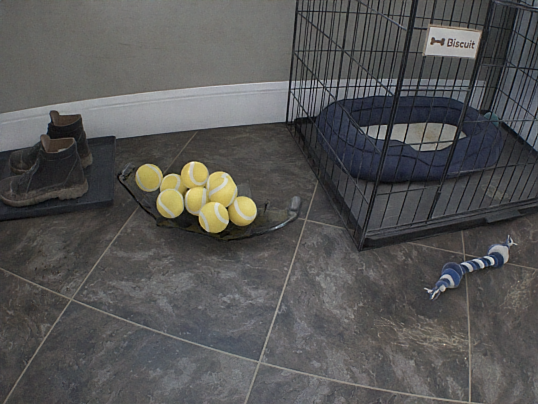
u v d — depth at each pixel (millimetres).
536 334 805
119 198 1093
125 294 856
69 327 775
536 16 1299
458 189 1191
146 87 1260
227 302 863
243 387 715
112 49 1154
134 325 798
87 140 1159
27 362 696
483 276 945
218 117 1376
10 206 1030
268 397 702
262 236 1019
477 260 929
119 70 1200
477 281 932
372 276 938
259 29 1242
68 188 1048
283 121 1450
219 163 1239
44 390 657
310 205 1118
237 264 946
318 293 894
